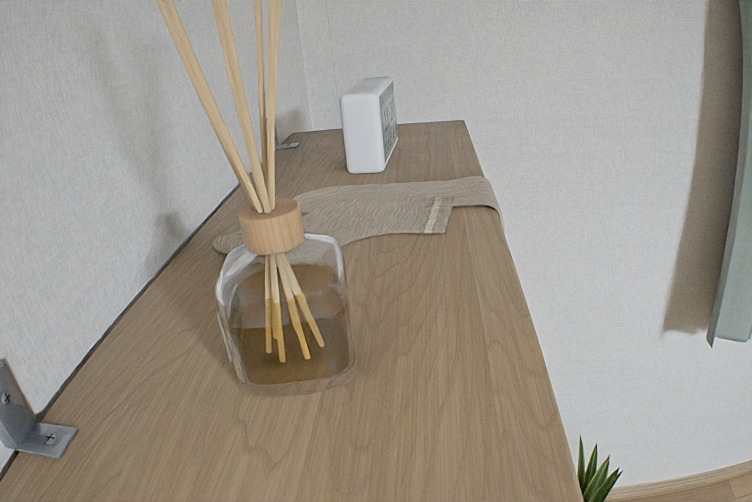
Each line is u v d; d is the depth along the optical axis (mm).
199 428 255
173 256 474
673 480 1510
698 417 1381
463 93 1026
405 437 239
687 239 1127
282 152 747
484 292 349
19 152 271
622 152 1051
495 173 1098
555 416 240
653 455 1462
